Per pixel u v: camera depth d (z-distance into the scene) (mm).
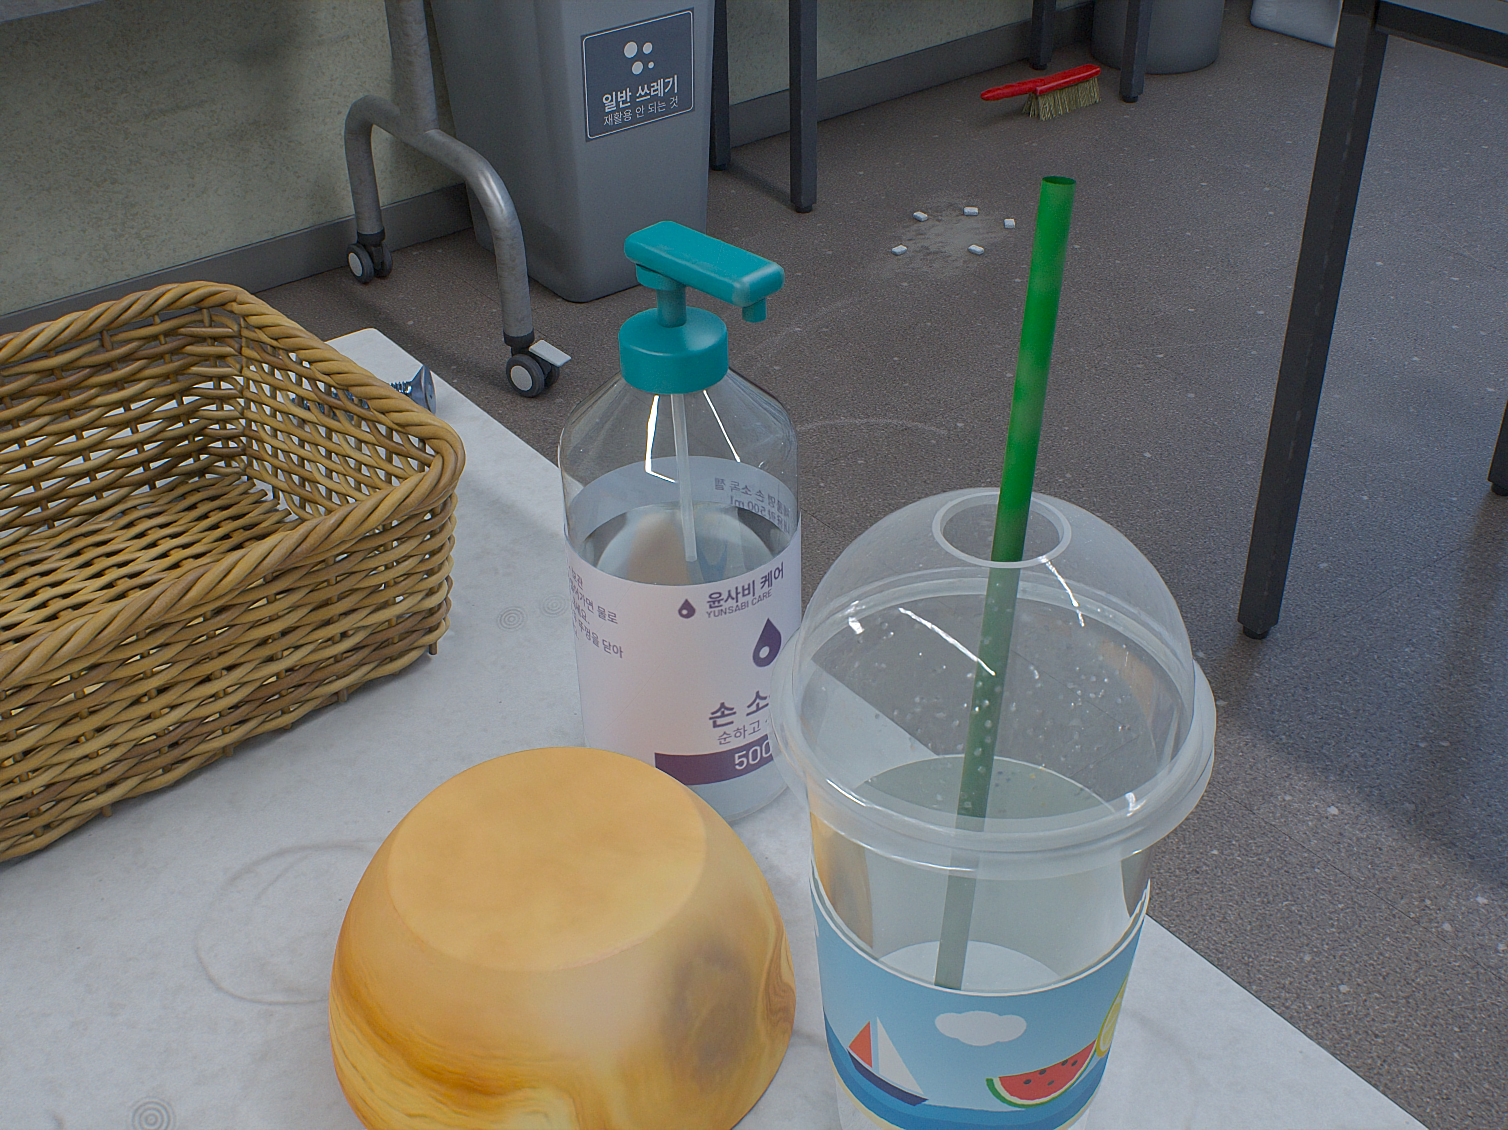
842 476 2182
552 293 2620
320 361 701
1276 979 1504
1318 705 1801
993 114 3180
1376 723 1776
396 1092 481
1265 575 1839
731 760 583
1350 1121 497
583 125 2428
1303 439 1752
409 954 478
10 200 2369
